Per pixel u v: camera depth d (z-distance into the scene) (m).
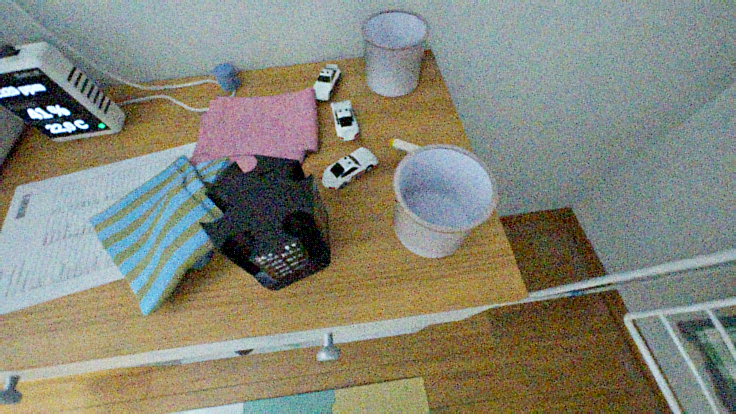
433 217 0.305
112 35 0.382
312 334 0.335
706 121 0.674
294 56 0.439
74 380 0.879
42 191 0.343
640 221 0.856
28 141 0.386
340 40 0.426
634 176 0.857
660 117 0.690
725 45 0.523
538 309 0.996
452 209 0.310
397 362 0.934
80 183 0.347
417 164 0.271
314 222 0.223
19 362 0.253
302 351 0.960
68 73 0.323
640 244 0.865
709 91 0.630
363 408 0.867
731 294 0.666
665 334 0.828
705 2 0.445
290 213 0.217
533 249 1.103
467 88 0.537
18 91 0.313
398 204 0.244
